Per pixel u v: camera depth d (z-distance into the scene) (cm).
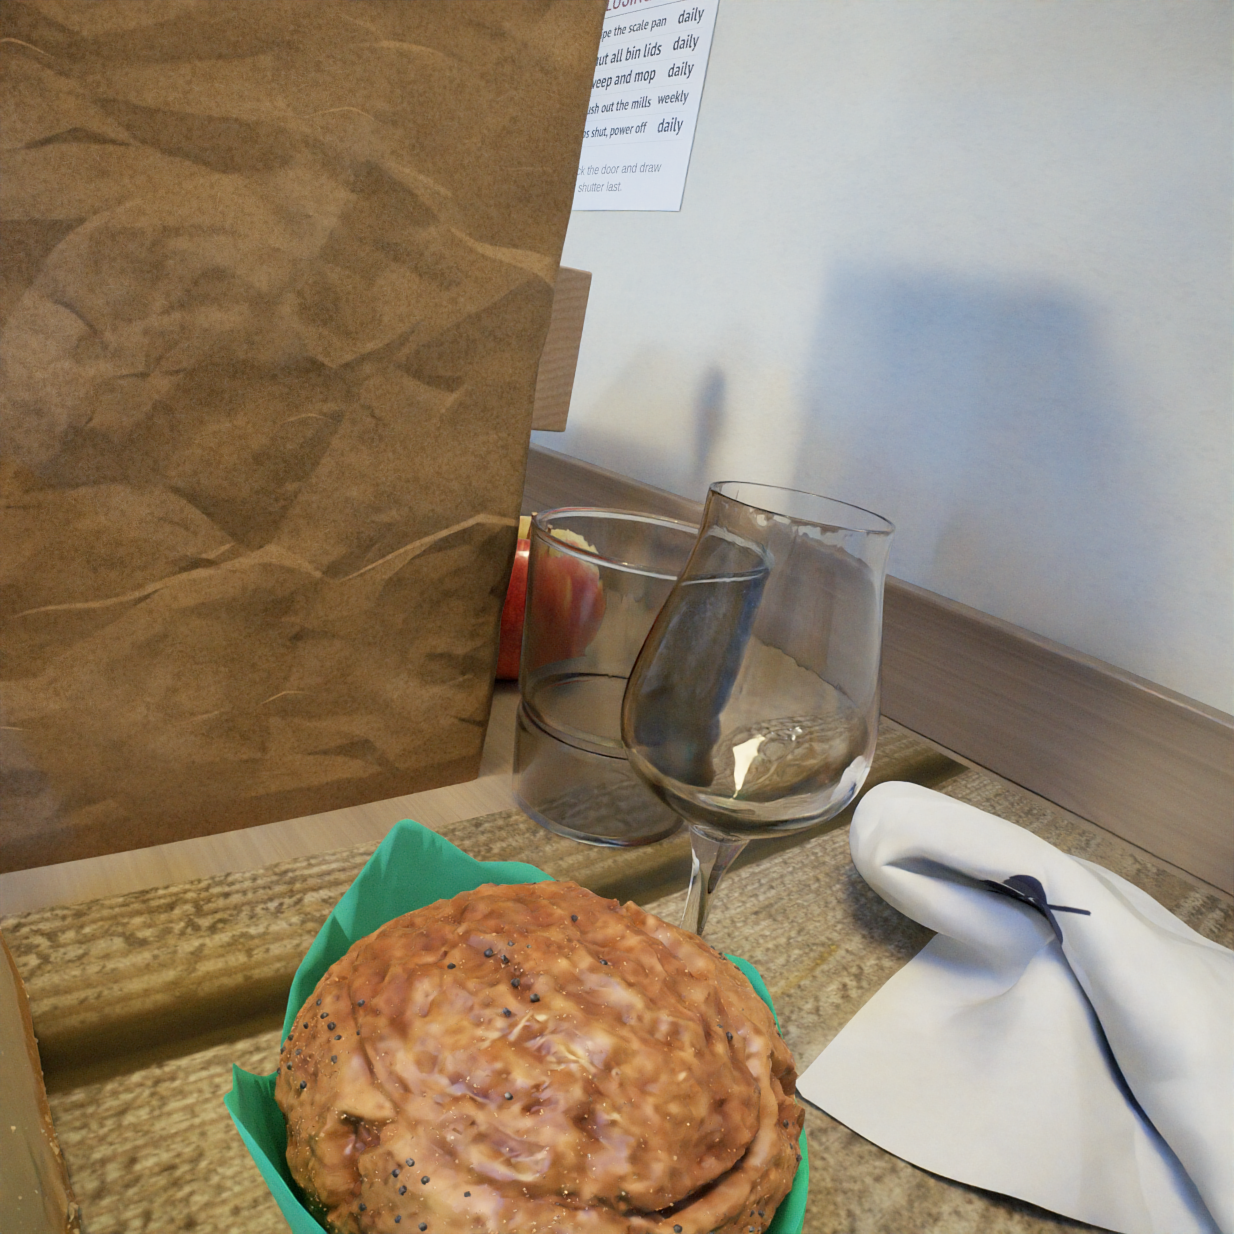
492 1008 9.5
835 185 46.9
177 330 20.1
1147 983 18.7
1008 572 41.2
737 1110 9.4
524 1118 8.6
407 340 24.2
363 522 25.4
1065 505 38.7
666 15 55.4
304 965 12.2
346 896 13.0
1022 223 38.7
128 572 21.4
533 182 24.9
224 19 17.8
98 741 22.3
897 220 44.1
